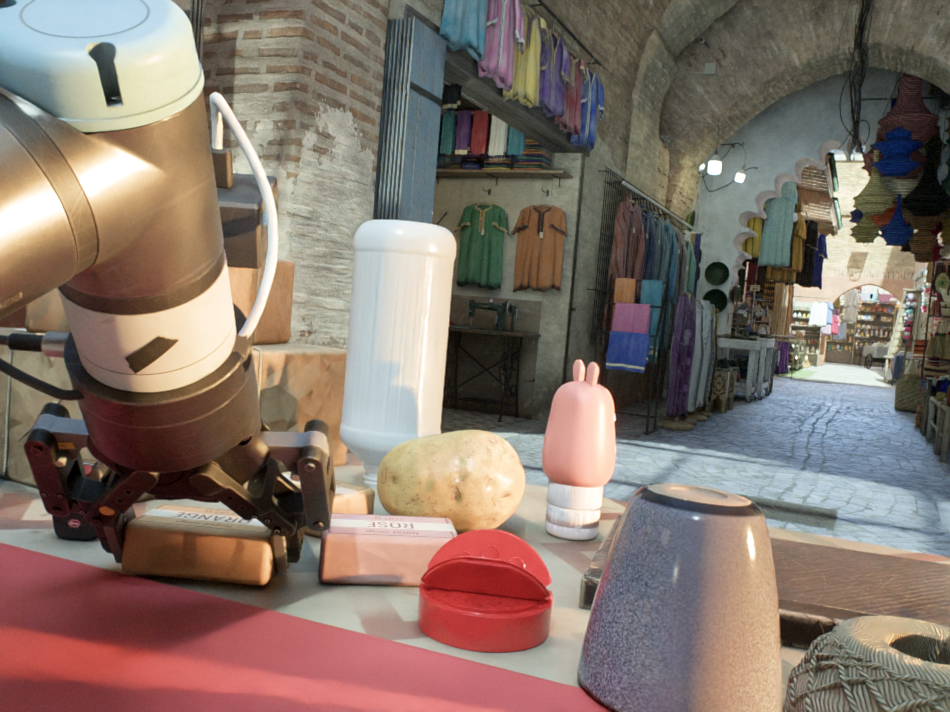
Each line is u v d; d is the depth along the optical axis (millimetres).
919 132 9983
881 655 245
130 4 268
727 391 9472
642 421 7978
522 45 5357
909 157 9877
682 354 7622
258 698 321
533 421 7316
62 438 393
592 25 7095
